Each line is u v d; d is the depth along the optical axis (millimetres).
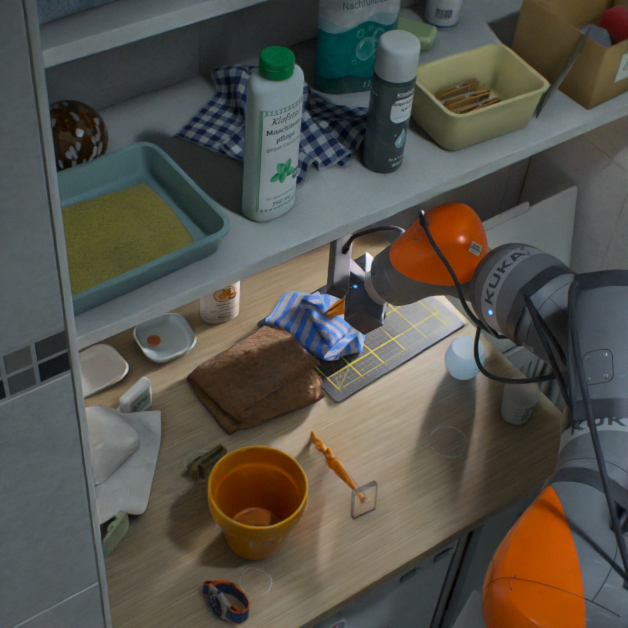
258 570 1654
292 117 1379
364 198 1531
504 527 1914
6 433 904
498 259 1644
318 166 1556
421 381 1920
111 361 1894
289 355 1896
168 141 1582
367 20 1609
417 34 1763
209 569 1649
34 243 786
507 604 1176
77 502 1029
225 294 1924
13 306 814
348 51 1630
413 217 2295
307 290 2046
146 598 1611
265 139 1380
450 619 2090
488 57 1678
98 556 1113
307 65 1730
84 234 1438
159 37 1603
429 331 1995
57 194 771
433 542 1708
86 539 1080
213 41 1668
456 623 1598
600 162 2239
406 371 1933
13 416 896
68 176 1458
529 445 1845
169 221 1464
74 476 999
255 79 1336
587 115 1696
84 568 1113
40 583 1083
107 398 1847
